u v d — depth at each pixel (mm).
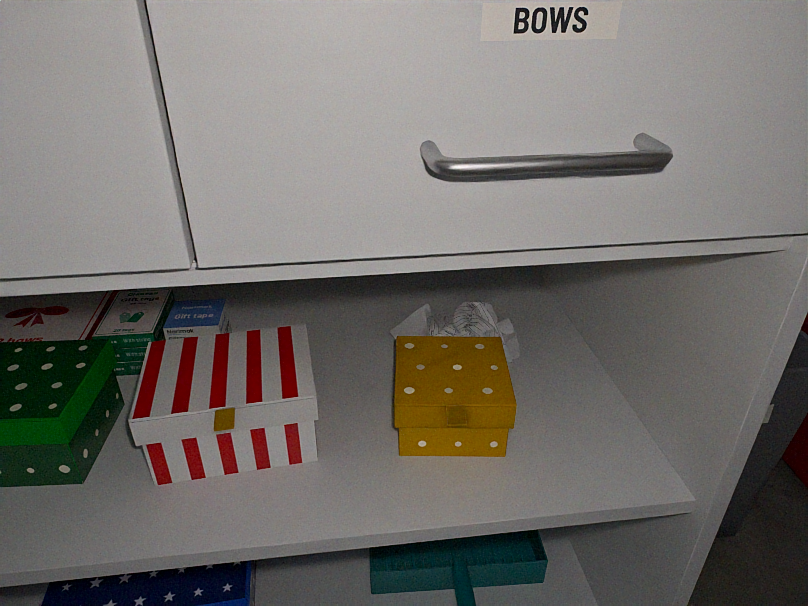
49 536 534
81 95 304
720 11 322
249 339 645
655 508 566
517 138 344
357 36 306
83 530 539
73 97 304
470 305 757
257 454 591
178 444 564
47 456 565
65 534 535
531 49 320
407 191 352
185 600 710
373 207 355
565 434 645
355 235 362
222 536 533
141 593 718
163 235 347
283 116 322
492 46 317
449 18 307
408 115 330
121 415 672
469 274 963
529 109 336
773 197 385
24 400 558
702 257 534
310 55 308
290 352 624
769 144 366
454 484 585
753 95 348
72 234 340
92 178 326
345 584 842
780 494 1107
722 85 343
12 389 572
